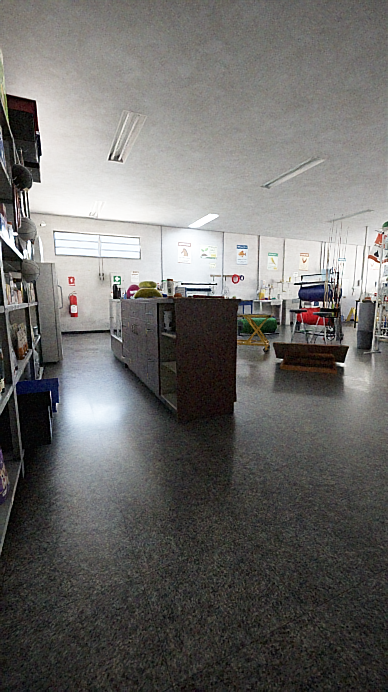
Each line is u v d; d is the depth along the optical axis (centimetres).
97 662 76.0
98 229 780.9
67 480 152.3
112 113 334.0
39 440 166.4
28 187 229.4
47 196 602.6
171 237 862.1
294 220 795.0
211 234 910.5
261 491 143.1
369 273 1212.7
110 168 474.6
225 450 181.9
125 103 317.0
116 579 98.4
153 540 114.3
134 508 131.8
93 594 93.5
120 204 655.2
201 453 178.4
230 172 491.3
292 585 96.2
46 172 488.7
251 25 227.0
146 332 279.0
